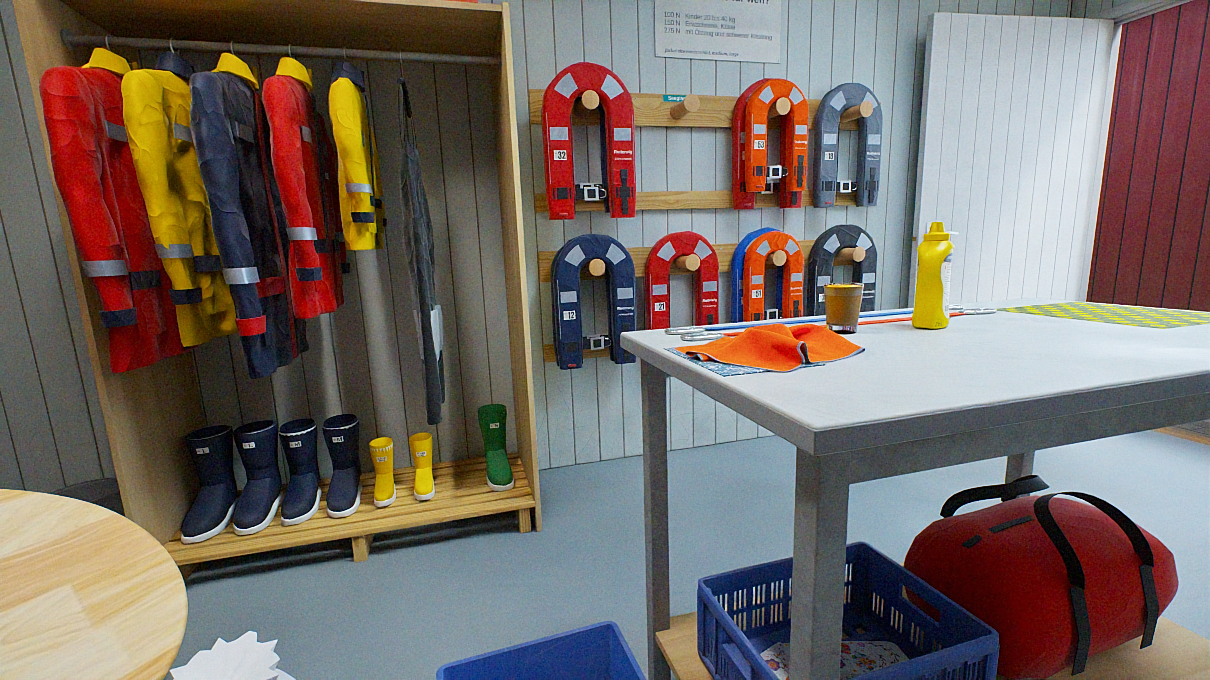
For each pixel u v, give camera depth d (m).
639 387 2.565
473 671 1.076
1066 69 2.682
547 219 2.315
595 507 2.126
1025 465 1.343
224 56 1.538
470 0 1.794
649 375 1.025
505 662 1.095
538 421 2.458
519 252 1.774
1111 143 4.159
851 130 2.628
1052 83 2.681
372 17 1.661
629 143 2.188
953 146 2.643
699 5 2.328
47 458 1.974
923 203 2.668
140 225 1.525
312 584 1.701
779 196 2.535
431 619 1.518
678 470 2.439
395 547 1.895
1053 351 0.759
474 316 2.301
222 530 1.818
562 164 2.131
